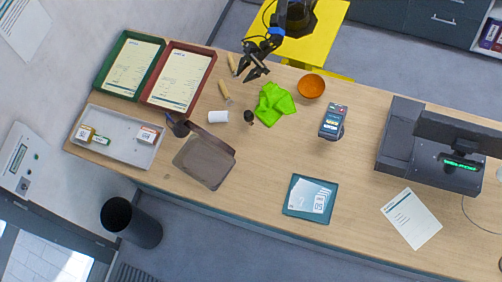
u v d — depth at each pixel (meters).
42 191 1.752
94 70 1.953
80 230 2.110
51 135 1.747
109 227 2.241
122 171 1.779
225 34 3.246
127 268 2.498
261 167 1.780
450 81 3.036
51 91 1.682
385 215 1.684
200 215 2.656
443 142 1.559
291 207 1.700
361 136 1.831
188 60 2.006
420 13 2.867
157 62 2.007
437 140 1.558
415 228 1.659
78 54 1.802
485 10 2.637
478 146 1.437
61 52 1.684
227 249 2.564
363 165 1.776
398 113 1.756
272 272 2.503
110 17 1.961
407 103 1.775
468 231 1.648
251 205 1.712
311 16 2.226
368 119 1.864
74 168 1.969
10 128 1.476
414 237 1.644
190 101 1.911
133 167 1.787
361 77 3.059
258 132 1.847
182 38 2.751
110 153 1.813
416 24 2.978
